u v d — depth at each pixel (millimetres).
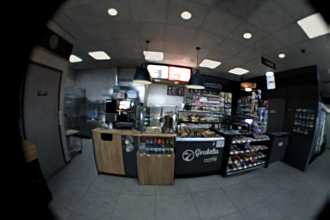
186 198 1487
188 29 1701
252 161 2358
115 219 856
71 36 1249
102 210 913
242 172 2250
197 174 2111
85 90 3589
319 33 649
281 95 2769
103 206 985
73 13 731
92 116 3244
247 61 2685
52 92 1146
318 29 598
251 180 1899
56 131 1297
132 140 1713
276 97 2969
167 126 1993
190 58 3053
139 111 1975
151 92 4306
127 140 1587
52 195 587
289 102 2481
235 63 2989
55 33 779
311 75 1674
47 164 916
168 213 1156
